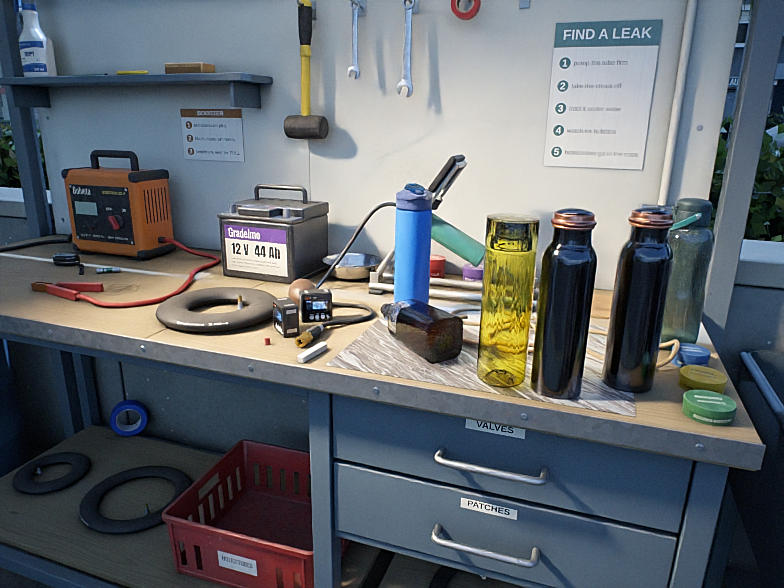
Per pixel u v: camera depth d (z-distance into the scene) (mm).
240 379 997
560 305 755
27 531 1491
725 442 700
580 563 871
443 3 1272
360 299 1230
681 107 1160
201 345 966
